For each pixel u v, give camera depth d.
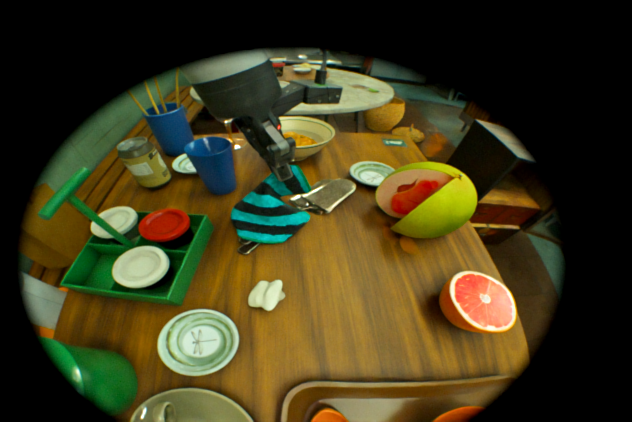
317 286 0.330
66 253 0.626
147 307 0.310
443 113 2.421
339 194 0.421
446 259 0.358
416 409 0.236
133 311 0.306
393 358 0.274
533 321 0.995
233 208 0.381
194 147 0.374
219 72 0.151
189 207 0.420
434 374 0.261
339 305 0.314
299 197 0.430
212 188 0.419
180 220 0.326
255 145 0.245
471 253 0.365
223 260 0.355
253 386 0.256
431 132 2.066
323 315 0.306
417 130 1.938
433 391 0.243
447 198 0.278
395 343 0.285
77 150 0.852
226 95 0.173
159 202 0.429
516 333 0.286
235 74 0.155
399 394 0.244
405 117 2.252
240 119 0.235
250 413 0.238
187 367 0.253
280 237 0.370
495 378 0.234
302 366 0.270
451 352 0.276
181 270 0.300
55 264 0.648
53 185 0.760
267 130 0.212
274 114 0.222
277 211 0.347
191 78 0.160
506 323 0.248
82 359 0.189
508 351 0.272
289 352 0.279
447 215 0.288
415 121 2.203
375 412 0.236
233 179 0.419
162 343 0.263
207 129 2.026
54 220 0.595
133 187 0.457
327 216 0.408
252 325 0.298
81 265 0.316
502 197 0.963
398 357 0.274
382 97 0.774
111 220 0.327
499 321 0.249
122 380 0.224
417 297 0.321
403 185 0.338
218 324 0.288
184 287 0.314
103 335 0.284
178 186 0.455
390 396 0.245
